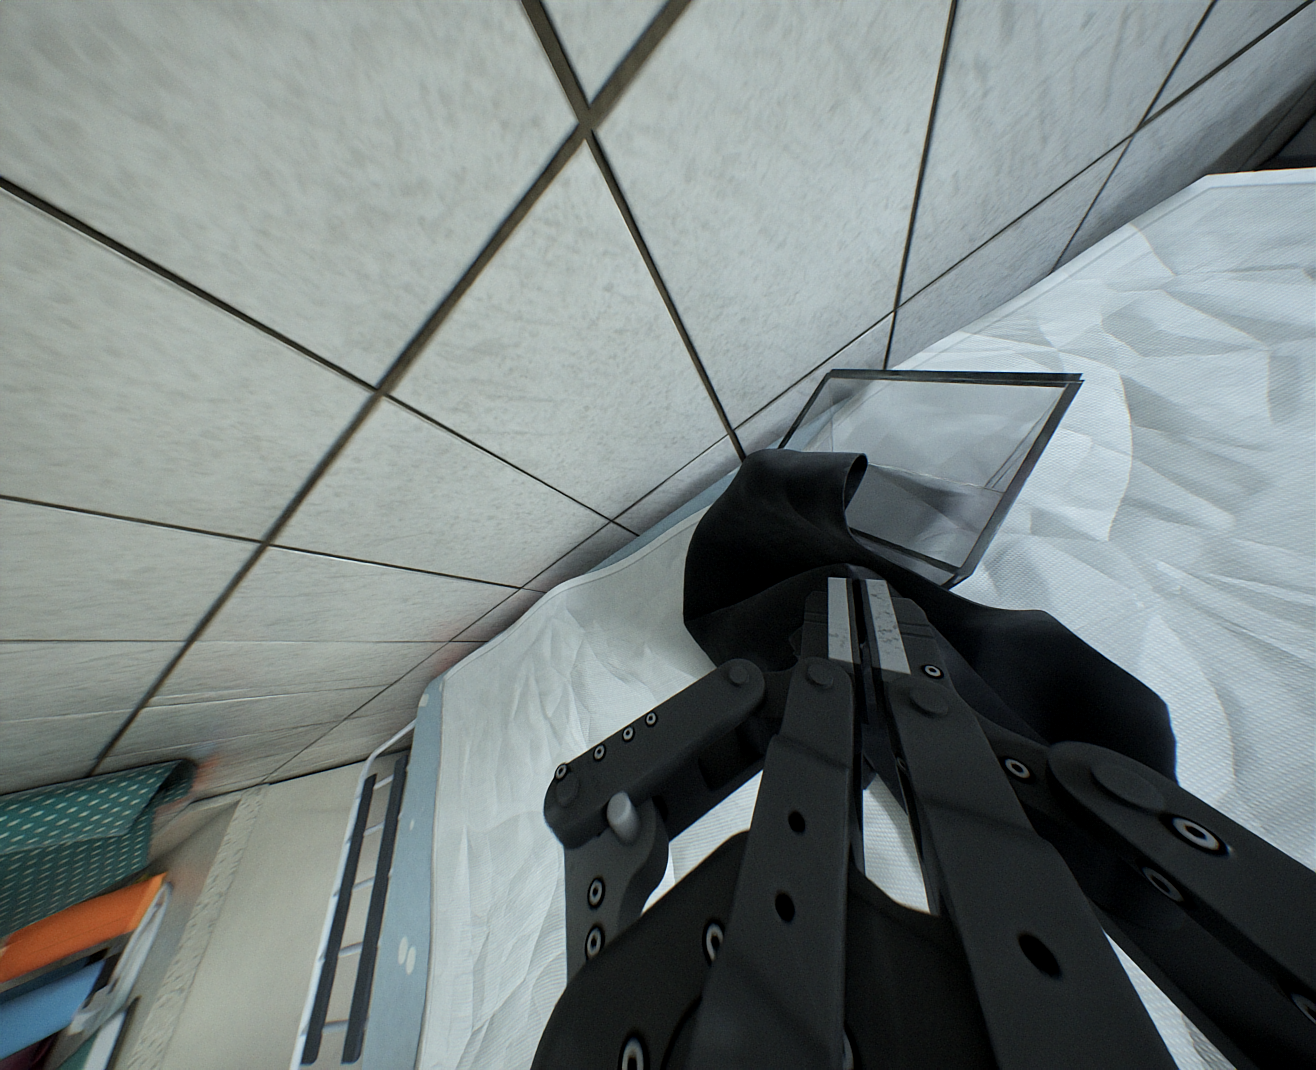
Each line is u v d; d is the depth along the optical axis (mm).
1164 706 97
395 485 186
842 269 180
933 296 220
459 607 326
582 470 232
